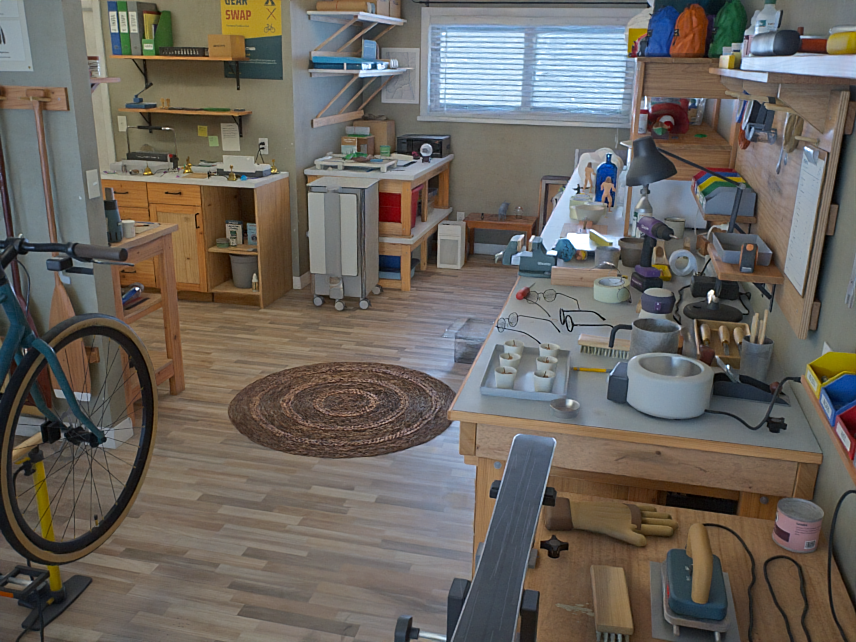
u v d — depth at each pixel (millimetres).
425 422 3962
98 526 2344
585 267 2991
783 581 1350
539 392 1809
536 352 2092
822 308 1711
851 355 1321
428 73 7052
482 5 6768
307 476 3450
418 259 6598
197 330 5234
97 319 2228
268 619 2574
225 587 2724
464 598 1066
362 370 4602
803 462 1605
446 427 3926
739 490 1668
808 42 1078
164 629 2521
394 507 3225
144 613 2591
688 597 1218
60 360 3487
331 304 5831
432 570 2835
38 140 3188
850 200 1578
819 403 1248
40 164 3309
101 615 2578
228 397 4226
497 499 1299
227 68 5803
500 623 1014
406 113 7201
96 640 2468
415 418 4008
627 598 1241
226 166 5634
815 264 1683
